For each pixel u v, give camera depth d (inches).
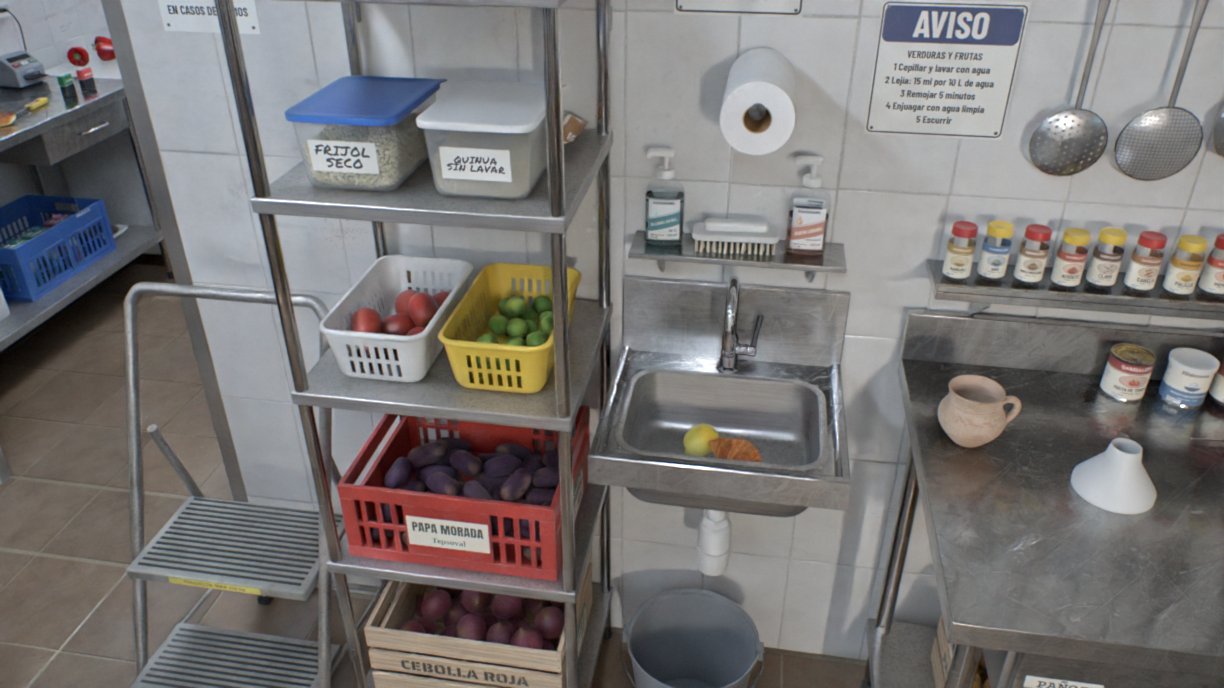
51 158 132.40
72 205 170.96
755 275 72.02
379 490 67.88
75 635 93.62
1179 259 62.00
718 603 83.95
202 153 75.14
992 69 61.42
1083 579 51.19
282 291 59.53
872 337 73.03
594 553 89.59
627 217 71.42
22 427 124.99
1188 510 56.14
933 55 61.62
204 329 84.05
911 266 69.46
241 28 69.06
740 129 56.75
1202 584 50.84
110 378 135.57
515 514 66.71
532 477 76.21
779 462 71.72
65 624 94.89
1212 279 62.60
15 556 103.52
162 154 75.74
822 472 62.46
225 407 88.38
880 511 81.23
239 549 76.65
